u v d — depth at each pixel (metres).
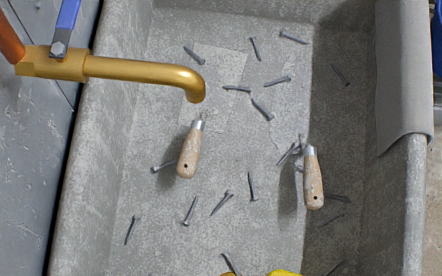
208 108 1.064
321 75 1.094
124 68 0.508
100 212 0.875
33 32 0.623
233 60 1.099
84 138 0.780
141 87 1.082
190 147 0.956
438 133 1.698
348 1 1.027
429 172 1.656
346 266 0.974
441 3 1.525
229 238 0.990
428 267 1.561
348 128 1.058
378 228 0.877
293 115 1.061
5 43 0.469
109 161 0.903
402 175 0.787
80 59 0.503
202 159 1.036
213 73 1.088
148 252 0.980
